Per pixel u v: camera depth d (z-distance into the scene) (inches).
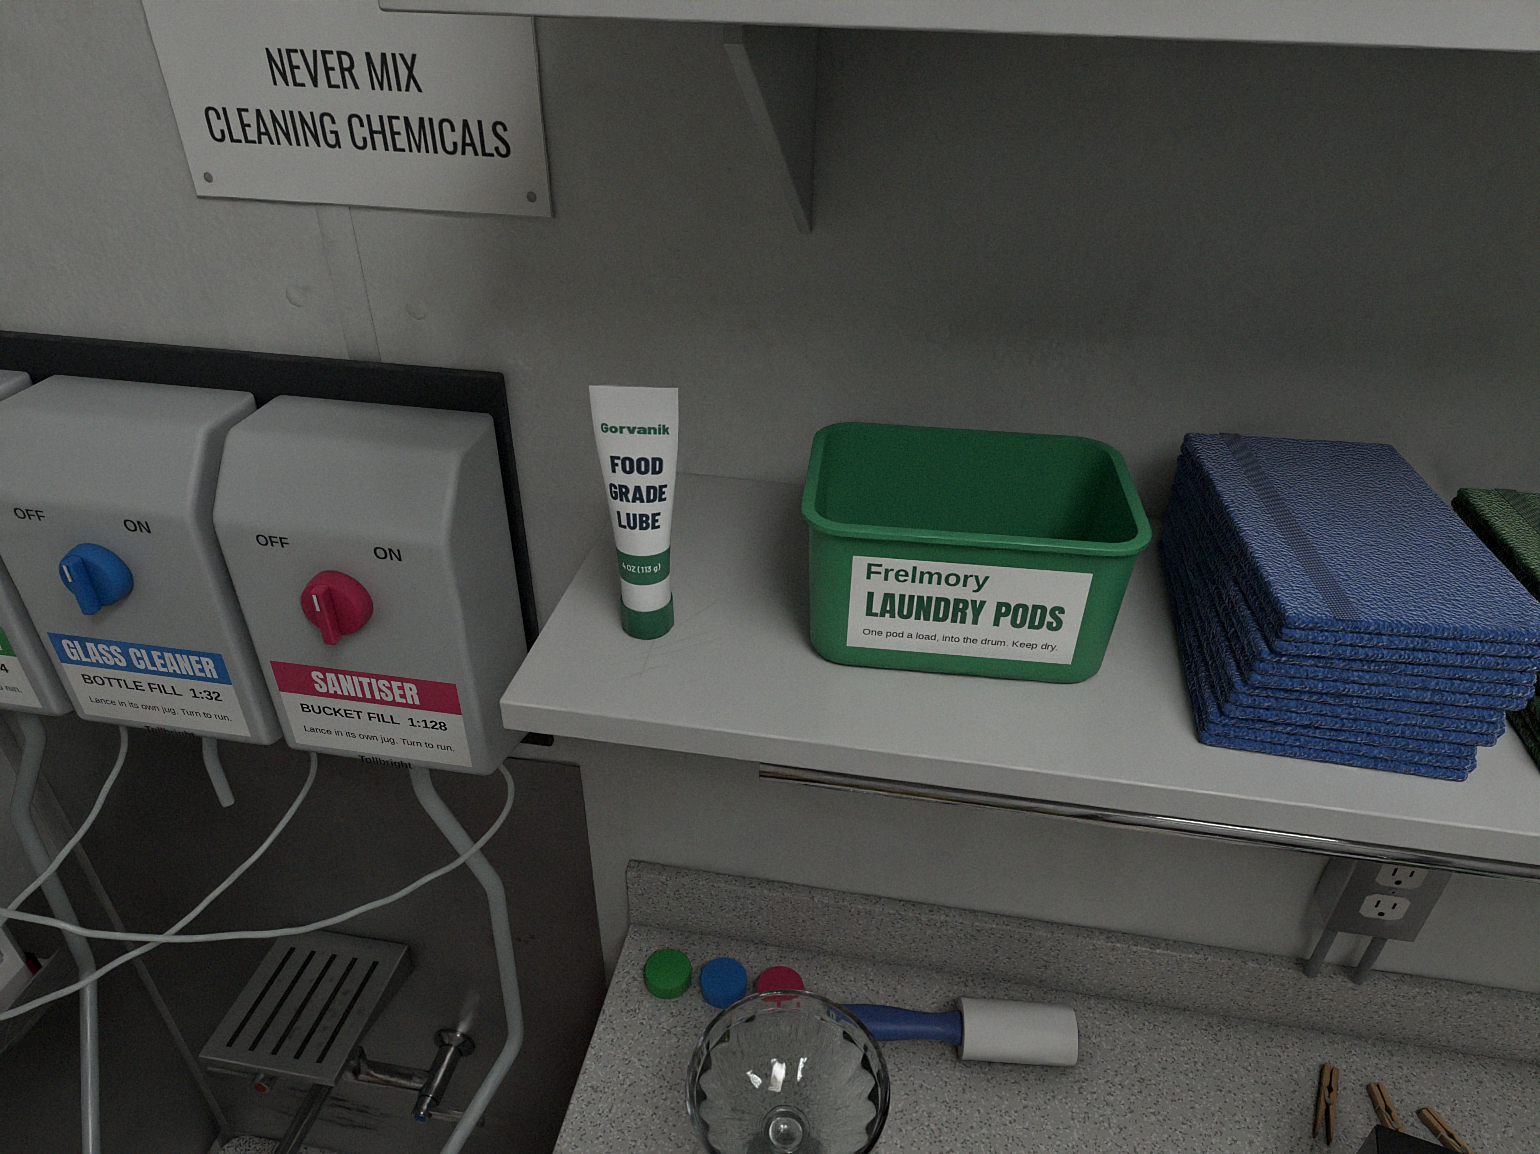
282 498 27.47
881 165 24.16
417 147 25.62
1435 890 31.70
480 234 26.75
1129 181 23.45
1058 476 23.82
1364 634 18.19
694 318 27.03
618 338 27.71
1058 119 22.99
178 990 50.69
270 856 43.21
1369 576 19.23
